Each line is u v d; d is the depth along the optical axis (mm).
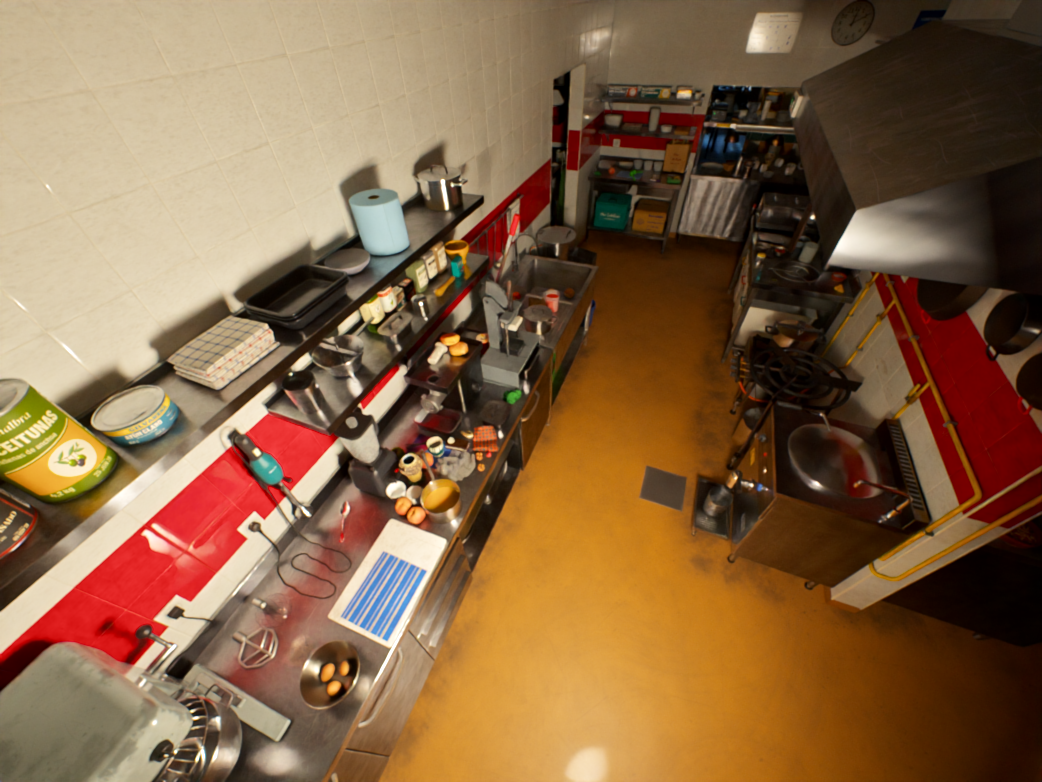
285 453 1691
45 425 813
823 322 3508
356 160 1652
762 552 2298
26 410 783
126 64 953
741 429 3054
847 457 2001
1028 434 1428
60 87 867
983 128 1079
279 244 1429
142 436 986
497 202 2930
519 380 2531
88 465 892
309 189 1485
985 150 1002
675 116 4801
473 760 1934
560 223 5161
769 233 3807
